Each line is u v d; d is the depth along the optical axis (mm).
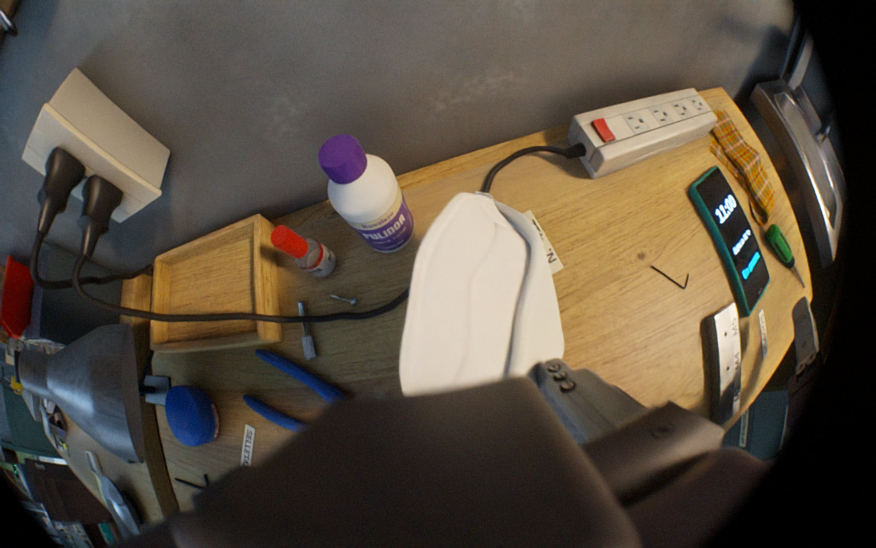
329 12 137
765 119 156
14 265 188
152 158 169
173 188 229
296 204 302
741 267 122
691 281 157
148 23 102
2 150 85
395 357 218
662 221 190
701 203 169
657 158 213
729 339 104
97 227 128
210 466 200
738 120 175
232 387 239
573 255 210
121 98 134
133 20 95
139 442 151
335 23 145
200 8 110
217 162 219
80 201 193
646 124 197
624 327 170
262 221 284
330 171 160
